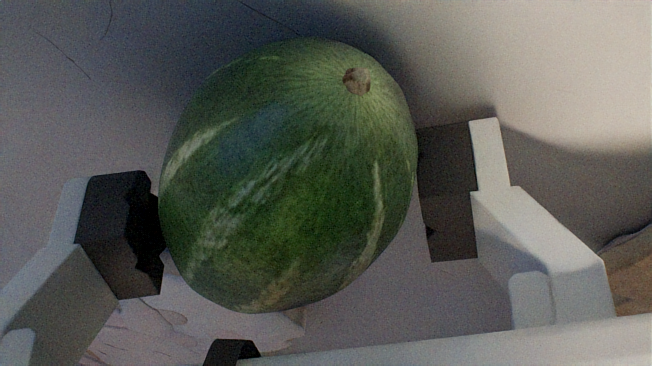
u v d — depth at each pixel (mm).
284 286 129
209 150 121
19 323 137
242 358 122
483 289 215
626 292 186
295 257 123
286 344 243
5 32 151
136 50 151
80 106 169
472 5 131
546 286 118
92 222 148
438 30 137
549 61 140
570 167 165
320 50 118
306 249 121
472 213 138
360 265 130
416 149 128
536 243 124
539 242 124
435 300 224
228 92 121
